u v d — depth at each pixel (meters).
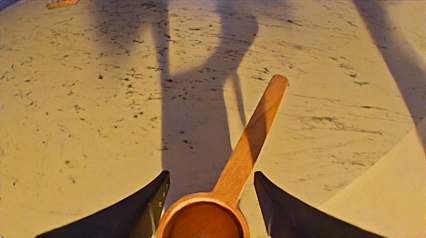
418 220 0.125
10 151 0.162
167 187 0.126
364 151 0.159
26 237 0.122
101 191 0.145
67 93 0.198
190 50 0.227
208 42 0.234
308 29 0.252
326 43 0.236
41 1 0.351
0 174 0.149
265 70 0.209
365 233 0.059
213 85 0.198
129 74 0.209
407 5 0.339
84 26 0.269
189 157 0.160
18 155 0.160
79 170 0.154
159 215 0.105
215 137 0.169
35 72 0.221
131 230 0.070
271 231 0.092
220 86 0.197
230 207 0.116
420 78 0.209
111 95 0.195
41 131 0.174
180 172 0.154
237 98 0.190
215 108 0.184
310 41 0.237
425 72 0.217
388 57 0.228
